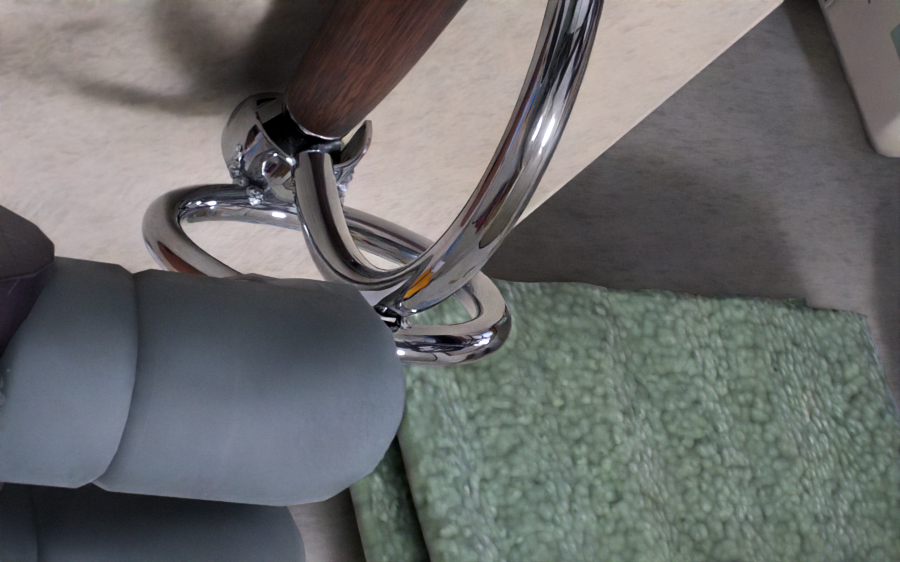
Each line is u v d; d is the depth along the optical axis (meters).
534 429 1.419
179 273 0.123
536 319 1.462
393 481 1.397
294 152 0.354
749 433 1.521
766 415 1.531
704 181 1.765
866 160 1.883
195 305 0.122
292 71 0.365
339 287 0.129
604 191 1.700
